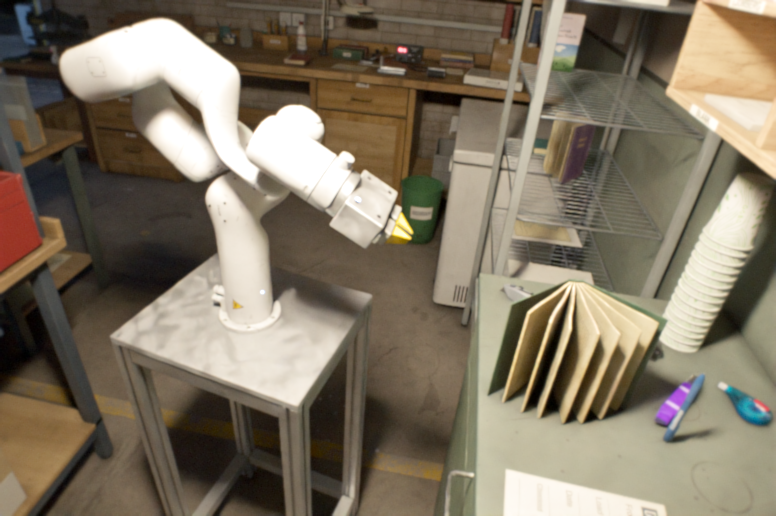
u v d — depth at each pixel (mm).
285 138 639
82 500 1542
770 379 861
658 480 670
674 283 1281
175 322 989
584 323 695
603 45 2290
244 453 1573
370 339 2297
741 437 741
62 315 1365
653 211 1479
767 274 913
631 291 1559
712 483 670
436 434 1869
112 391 1926
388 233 668
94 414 1564
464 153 2075
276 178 661
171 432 1789
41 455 1459
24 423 1549
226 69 728
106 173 3629
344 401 1974
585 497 641
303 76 3037
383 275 2749
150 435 1081
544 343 679
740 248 783
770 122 506
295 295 1093
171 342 940
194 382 916
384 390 2038
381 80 2923
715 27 713
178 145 837
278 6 3476
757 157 518
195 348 931
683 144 1341
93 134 3487
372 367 2145
